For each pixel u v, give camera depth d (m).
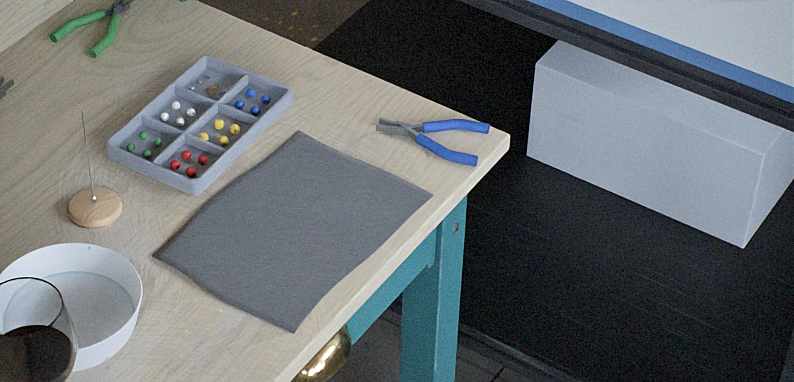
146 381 1.608
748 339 2.386
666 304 2.435
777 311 2.429
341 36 2.914
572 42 1.985
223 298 1.689
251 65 1.988
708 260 2.507
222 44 2.018
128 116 1.911
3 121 1.899
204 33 2.034
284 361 1.631
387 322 2.719
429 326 2.053
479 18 2.963
